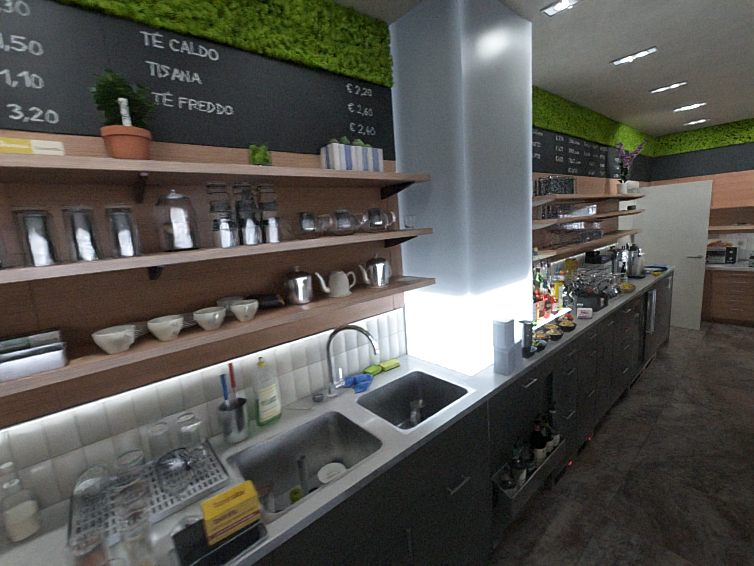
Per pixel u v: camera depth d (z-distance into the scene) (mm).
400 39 1696
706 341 4292
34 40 948
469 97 1519
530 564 1741
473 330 1683
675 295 4800
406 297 1974
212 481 1085
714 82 2975
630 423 2800
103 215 1077
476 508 1575
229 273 1340
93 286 1075
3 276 765
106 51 1058
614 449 2515
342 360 1743
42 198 986
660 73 2670
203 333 1065
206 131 1244
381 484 1157
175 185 1198
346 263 1701
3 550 912
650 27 1958
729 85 3086
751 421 2709
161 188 1172
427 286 1833
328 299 1428
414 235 1617
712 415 2821
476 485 1559
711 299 4859
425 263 1816
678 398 3101
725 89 3191
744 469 2239
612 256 3747
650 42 2141
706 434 2600
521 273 1956
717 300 4813
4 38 912
